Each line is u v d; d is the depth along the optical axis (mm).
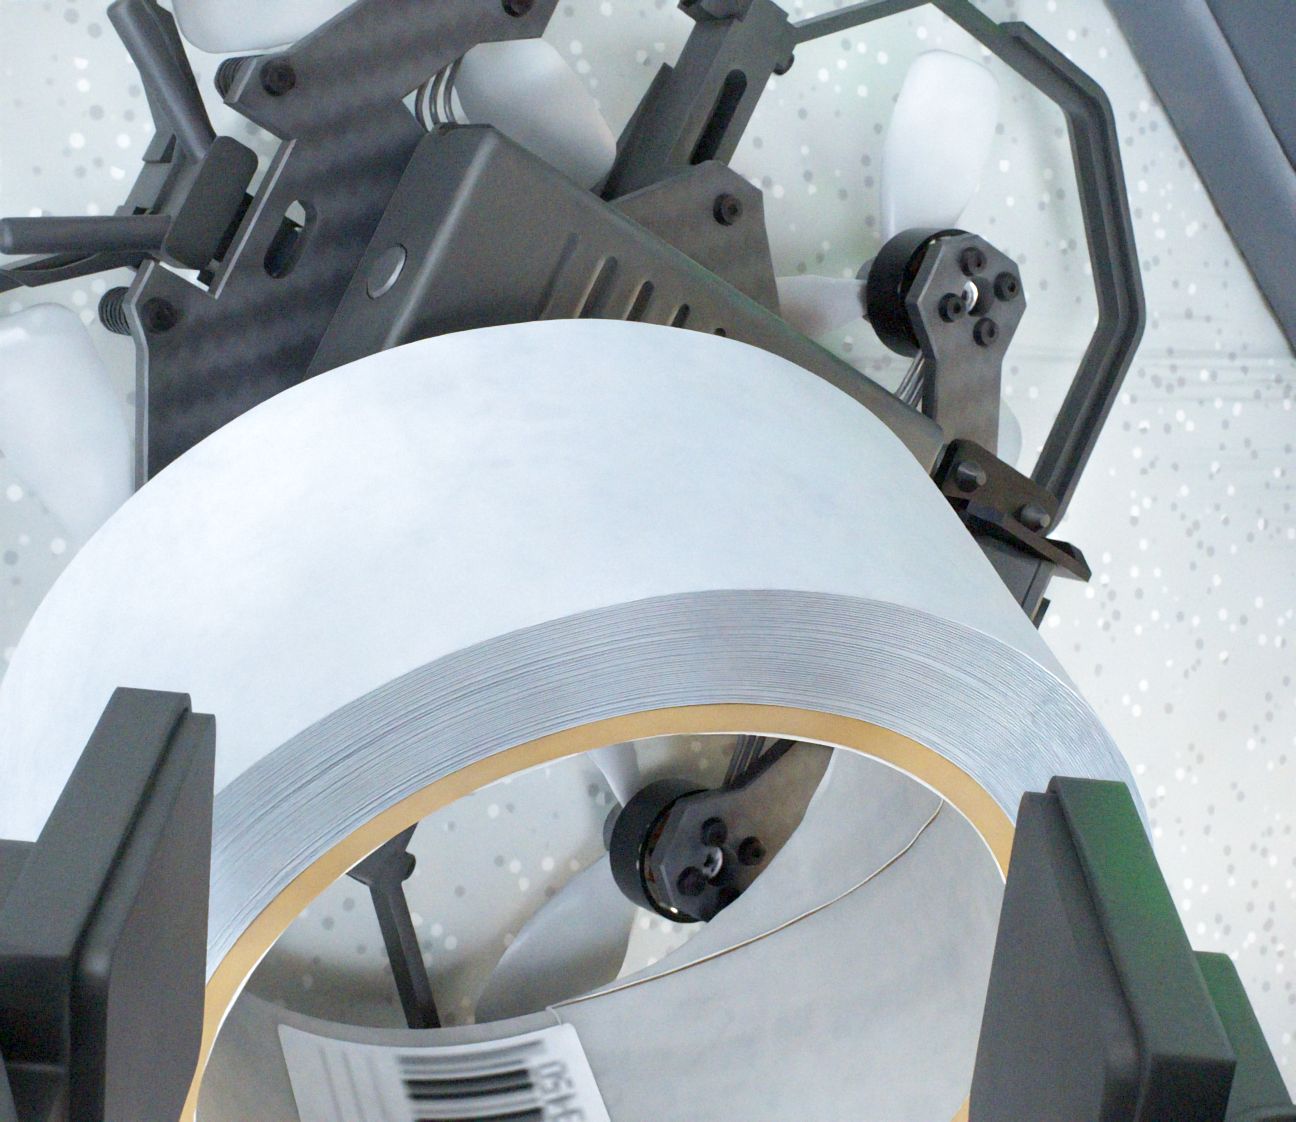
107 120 278
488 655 197
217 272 251
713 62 290
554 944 301
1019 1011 173
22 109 273
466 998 303
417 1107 274
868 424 245
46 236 244
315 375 248
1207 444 369
